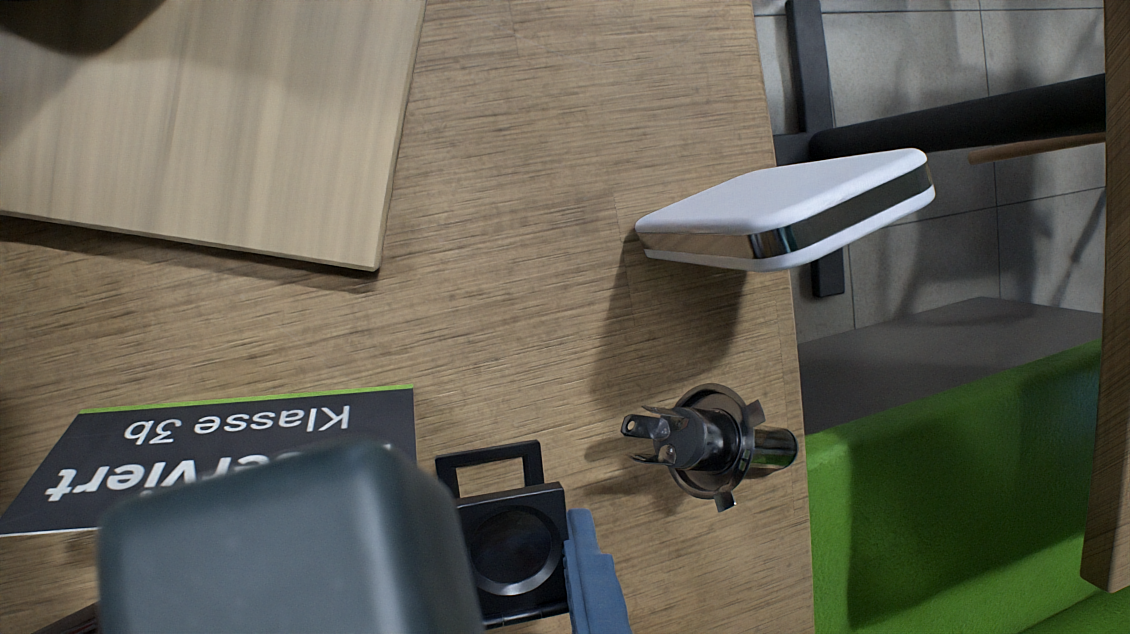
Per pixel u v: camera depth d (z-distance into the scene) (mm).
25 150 166
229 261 201
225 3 174
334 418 201
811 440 643
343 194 193
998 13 1111
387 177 195
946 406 658
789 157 1011
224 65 177
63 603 204
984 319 1042
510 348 230
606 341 238
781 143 1003
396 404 211
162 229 181
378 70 189
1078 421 709
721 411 228
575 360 237
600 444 245
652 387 246
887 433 635
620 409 244
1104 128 547
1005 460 684
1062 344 844
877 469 633
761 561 274
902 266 1144
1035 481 705
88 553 204
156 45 171
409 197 213
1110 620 745
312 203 191
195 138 179
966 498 677
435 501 51
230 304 204
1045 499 717
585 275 232
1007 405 669
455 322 224
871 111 1074
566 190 225
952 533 681
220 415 199
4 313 185
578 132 223
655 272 238
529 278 227
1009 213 1194
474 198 218
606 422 244
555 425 239
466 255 221
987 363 833
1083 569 372
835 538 635
